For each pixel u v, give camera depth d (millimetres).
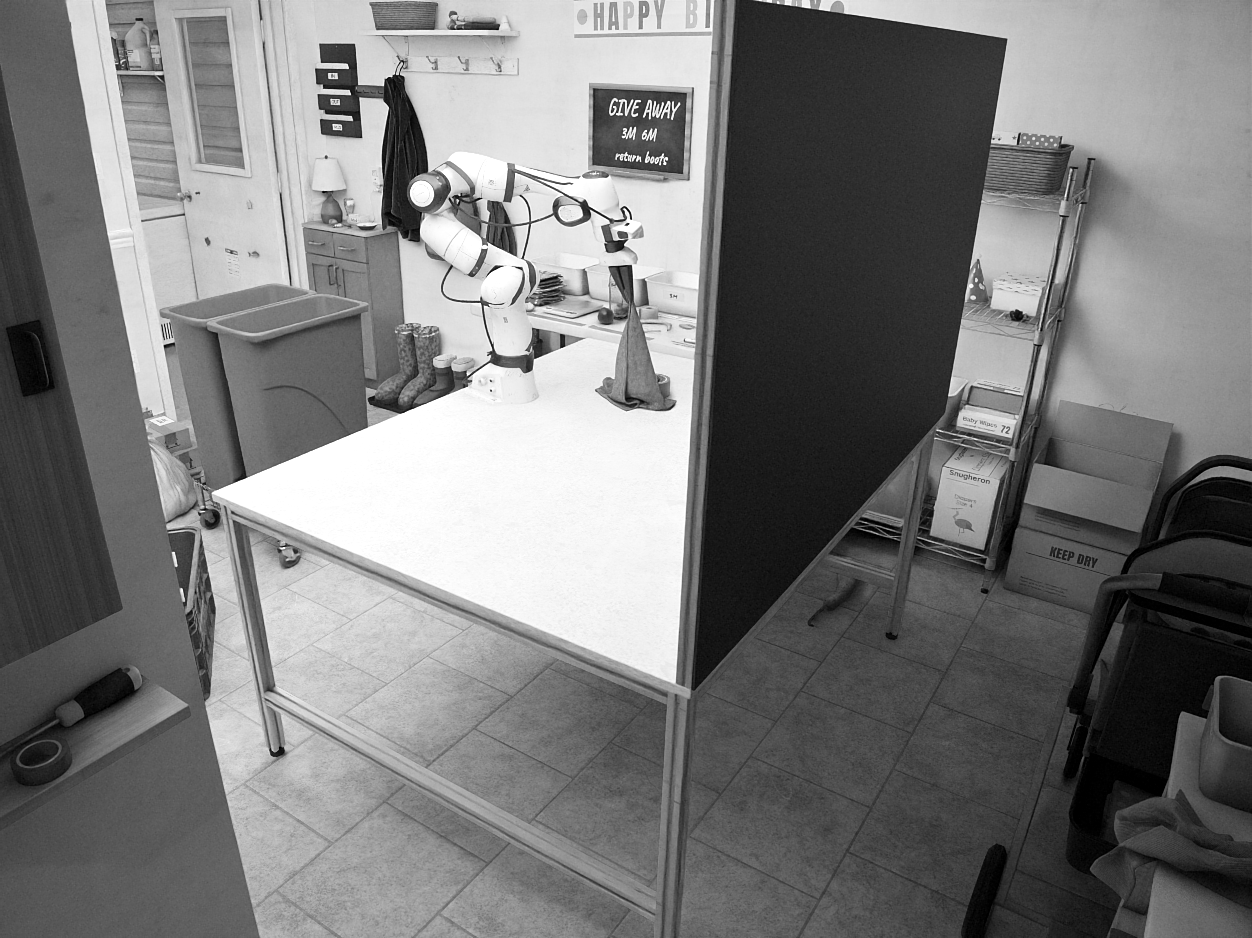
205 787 1315
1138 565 1606
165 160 5702
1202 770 1160
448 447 2366
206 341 3107
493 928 1960
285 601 3100
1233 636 2697
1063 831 2233
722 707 2653
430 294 4812
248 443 3171
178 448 3916
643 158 3839
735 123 1132
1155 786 2126
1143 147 2848
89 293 1004
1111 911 2015
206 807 1325
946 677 2797
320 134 4815
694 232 3840
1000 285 3040
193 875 1334
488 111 4206
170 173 5700
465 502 2086
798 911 2016
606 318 3555
